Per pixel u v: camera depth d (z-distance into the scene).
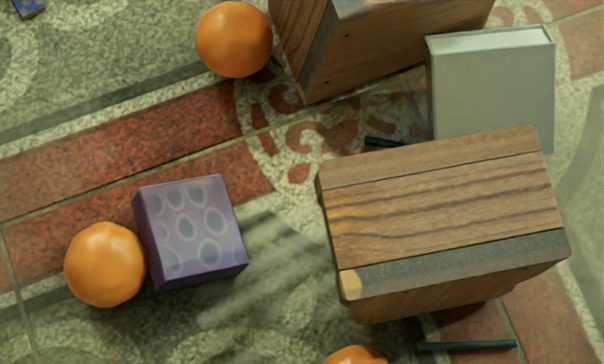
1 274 0.914
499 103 0.895
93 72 0.966
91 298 0.864
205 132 0.949
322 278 0.912
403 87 0.962
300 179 0.937
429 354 0.893
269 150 0.945
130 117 0.954
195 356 0.894
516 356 0.892
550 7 0.983
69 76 0.965
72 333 0.900
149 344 0.897
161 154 0.944
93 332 0.900
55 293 0.909
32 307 0.906
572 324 0.900
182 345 0.896
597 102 0.956
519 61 0.881
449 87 0.886
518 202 0.783
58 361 0.893
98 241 0.863
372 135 0.948
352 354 0.844
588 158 0.941
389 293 0.760
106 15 0.982
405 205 0.777
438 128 0.900
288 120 0.954
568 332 0.898
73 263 0.861
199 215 0.890
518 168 0.790
